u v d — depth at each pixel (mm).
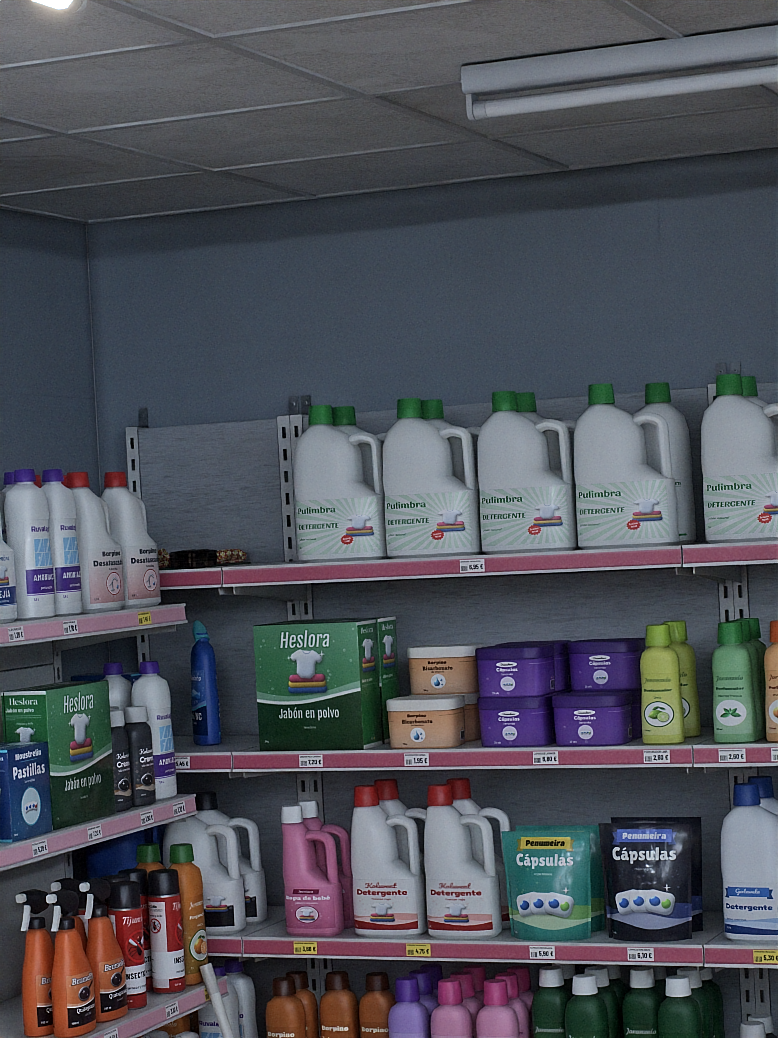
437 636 5290
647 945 4718
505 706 4848
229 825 5242
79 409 5606
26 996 4490
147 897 4884
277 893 5451
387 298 5387
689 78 3817
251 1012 5196
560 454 4835
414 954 4910
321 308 5450
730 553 4642
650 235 5150
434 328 5345
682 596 5074
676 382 5134
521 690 4836
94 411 5671
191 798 5014
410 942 4912
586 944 4767
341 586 5376
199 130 4466
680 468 4840
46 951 4511
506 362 5281
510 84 3920
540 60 3896
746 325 5074
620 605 5127
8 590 4431
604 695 4767
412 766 4904
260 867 5230
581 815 5170
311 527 5007
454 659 5018
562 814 5186
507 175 5249
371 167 5059
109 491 4905
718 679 4680
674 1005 4729
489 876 4890
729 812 4716
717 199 5092
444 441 4924
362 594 5357
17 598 4513
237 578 5049
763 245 5056
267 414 5507
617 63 3846
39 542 4529
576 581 5164
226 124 4417
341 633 4972
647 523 4724
